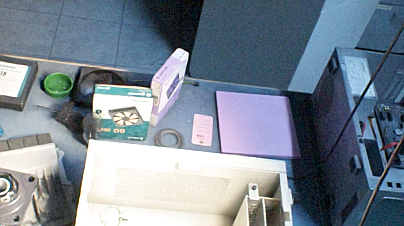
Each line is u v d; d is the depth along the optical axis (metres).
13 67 1.357
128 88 1.204
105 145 1.058
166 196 1.157
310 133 1.424
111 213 1.171
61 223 1.129
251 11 2.058
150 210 1.193
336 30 1.966
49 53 2.529
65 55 2.539
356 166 1.133
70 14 2.726
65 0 2.787
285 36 1.965
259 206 1.115
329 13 1.831
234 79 2.309
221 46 2.292
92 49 2.595
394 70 1.416
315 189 1.310
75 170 1.227
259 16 2.034
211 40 2.331
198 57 2.460
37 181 1.137
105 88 1.192
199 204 1.181
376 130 1.444
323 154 1.353
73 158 1.247
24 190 1.105
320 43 1.957
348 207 1.190
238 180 1.111
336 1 1.810
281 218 1.075
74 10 2.751
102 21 2.734
